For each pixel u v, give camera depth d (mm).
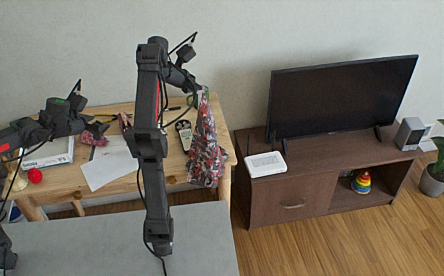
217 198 2187
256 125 1983
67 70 1533
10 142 871
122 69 1582
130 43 1506
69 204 2103
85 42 1464
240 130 1946
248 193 1829
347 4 1582
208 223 1149
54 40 1430
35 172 1279
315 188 1815
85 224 1155
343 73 1582
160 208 973
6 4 1281
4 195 1271
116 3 1382
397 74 1650
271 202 1825
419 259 1852
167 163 1382
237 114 1899
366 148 1825
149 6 1416
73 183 1314
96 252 1078
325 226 2029
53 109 939
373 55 1809
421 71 1950
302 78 1555
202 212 1182
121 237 1117
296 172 1706
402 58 1590
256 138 1894
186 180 1461
